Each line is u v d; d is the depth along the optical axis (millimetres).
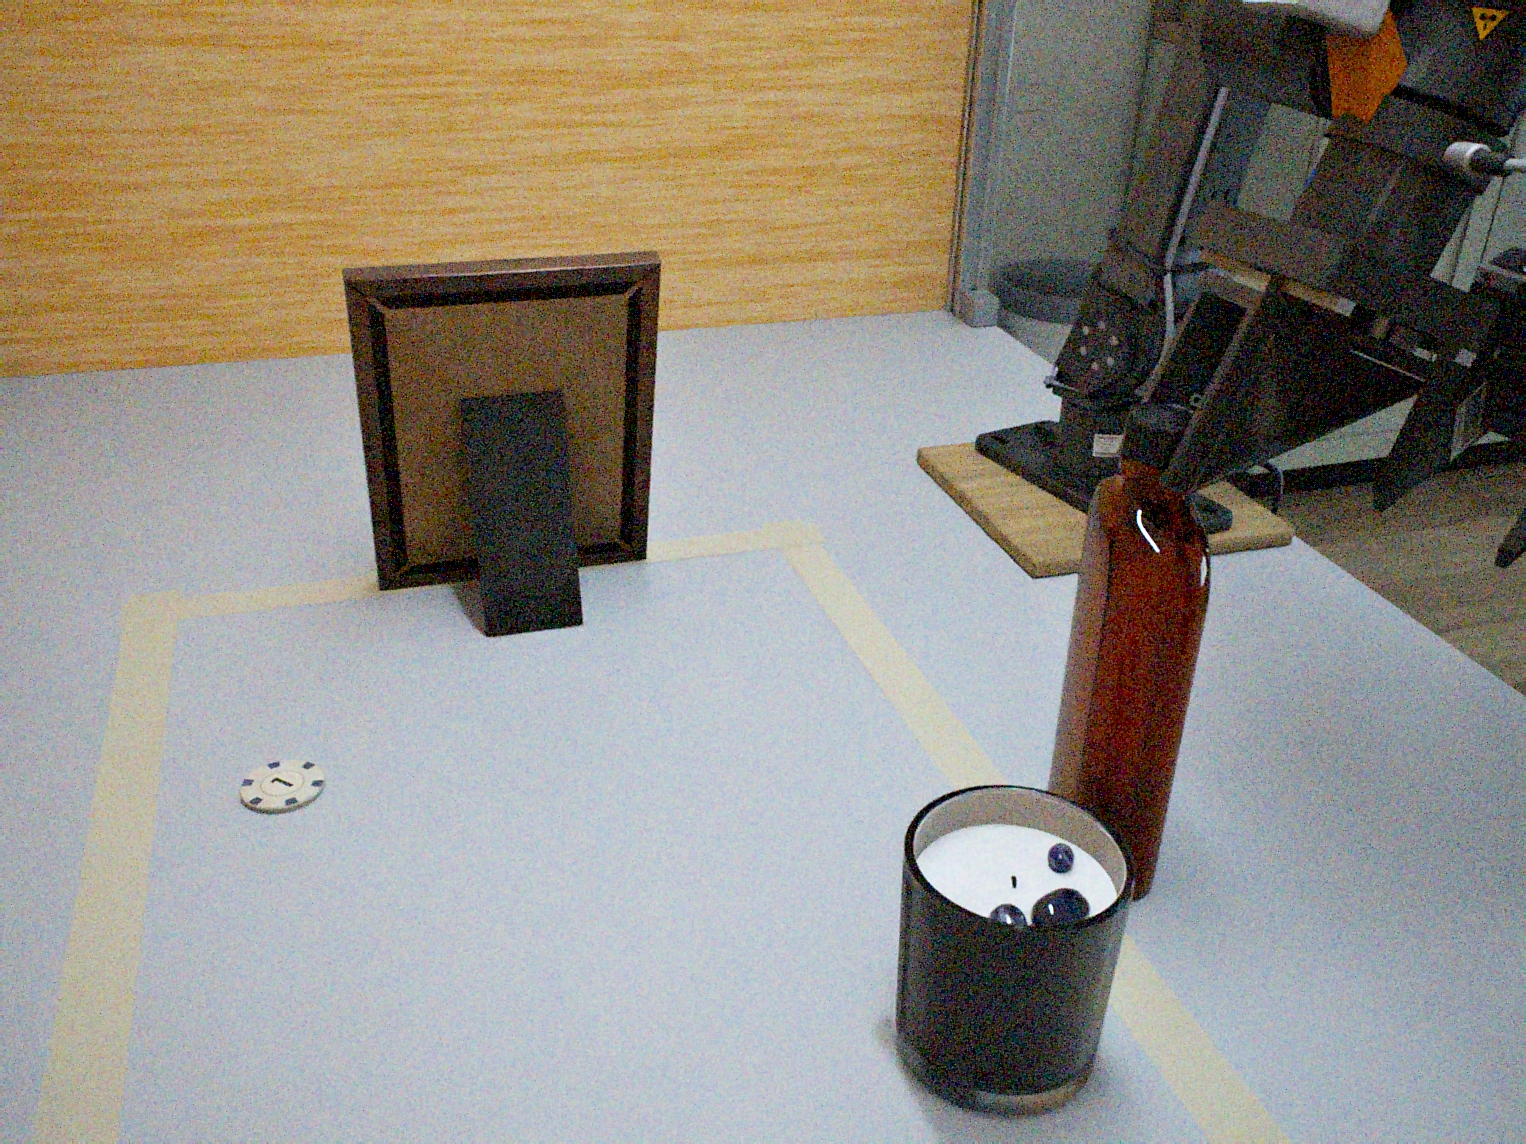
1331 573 909
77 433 1062
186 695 756
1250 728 751
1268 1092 536
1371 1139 519
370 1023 556
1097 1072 542
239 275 1176
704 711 753
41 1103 520
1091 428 942
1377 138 521
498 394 791
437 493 824
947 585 883
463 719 741
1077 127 3153
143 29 1077
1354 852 662
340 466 1021
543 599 819
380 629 821
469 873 634
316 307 1206
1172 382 580
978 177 1297
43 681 765
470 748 719
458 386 781
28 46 1061
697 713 751
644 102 1208
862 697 768
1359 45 515
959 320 1353
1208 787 704
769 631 828
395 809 674
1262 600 875
